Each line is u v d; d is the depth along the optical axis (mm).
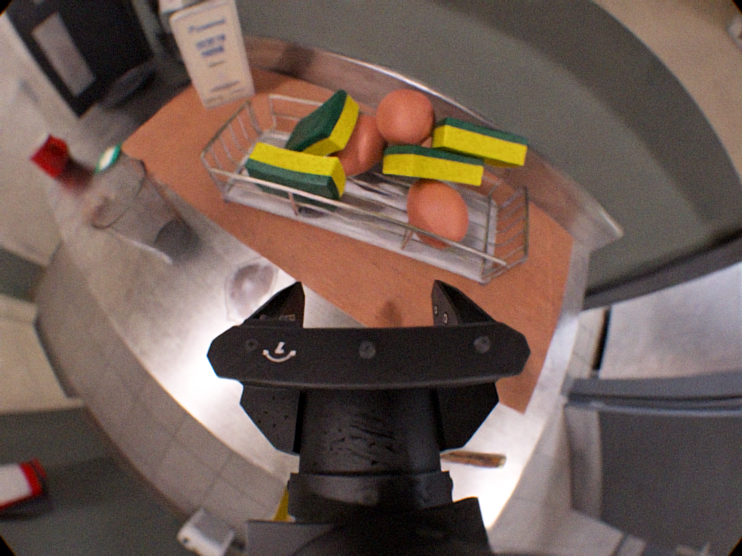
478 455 237
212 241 278
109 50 330
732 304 377
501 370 68
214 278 266
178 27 179
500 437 250
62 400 616
